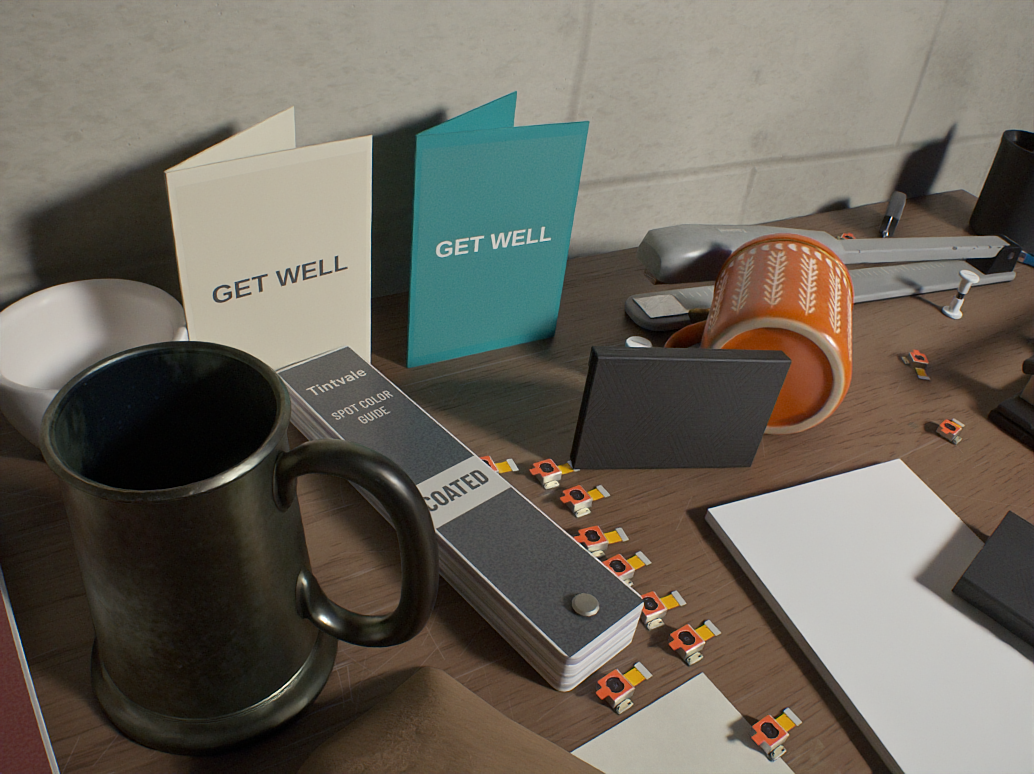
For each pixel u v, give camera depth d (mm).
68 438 264
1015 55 807
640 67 578
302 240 418
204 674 282
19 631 331
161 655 274
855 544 417
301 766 273
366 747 276
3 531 371
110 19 391
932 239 658
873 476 461
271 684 303
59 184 425
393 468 260
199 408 306
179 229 372
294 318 443
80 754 294
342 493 417
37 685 313
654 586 392
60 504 389
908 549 417
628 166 628
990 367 585
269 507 265
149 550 245
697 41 589
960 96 798
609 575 360
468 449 415
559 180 474
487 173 448
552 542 372
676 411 431
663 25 565
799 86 671
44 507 386
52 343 426
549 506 426
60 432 256
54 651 326
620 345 551
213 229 383
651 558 405
